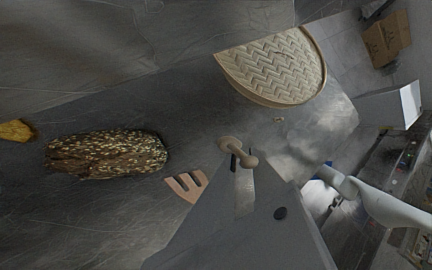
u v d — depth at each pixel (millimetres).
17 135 181
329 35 1418
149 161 246
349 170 1880
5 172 181
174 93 273
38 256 200
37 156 193
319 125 527
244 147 364
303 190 1394
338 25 1486
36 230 198
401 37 1535
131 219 253
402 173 1464
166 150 273
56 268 210
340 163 1738
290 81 307
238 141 147
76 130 210
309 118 493
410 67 2110
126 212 248
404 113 1127
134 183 251
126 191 246
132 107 242
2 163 179
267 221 56
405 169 1484
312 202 1491
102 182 229
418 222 245
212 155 322
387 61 1823
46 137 196
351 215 1333
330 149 580
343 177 629
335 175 602
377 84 2141
